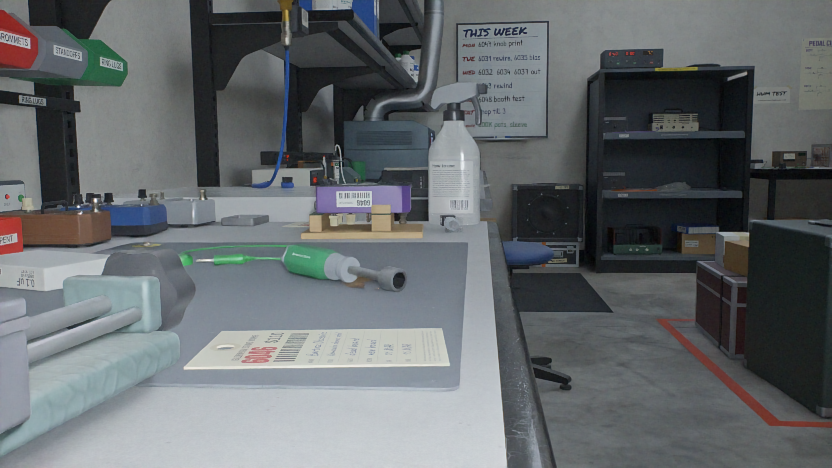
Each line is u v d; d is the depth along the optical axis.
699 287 3.743
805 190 5.939
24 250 0.918
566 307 4.283
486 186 2.734
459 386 0.356
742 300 3.158
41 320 0.182
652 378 2.920
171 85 2.051
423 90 3.670
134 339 0.203
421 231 1.014
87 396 0.171
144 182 1.887
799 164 5.683
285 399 0.340
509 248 2.748
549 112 6.060
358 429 0.301
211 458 0.274
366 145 3.414
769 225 2.830
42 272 0.611
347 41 2.164
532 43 5.998
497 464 0.266
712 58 5.894
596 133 5.601
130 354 0.190
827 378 2.446
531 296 4.630
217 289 0.617
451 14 6.047
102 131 1.679
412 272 0.698
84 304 0.199
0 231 0.826
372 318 0.500
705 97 5.902
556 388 2.806
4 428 0.133
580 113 6.038
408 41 5.548
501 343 0.438
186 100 2.155
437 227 1.163
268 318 0.503
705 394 2.720
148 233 1.063
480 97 6.085
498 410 0.322
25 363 0.137
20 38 0.924
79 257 0.675
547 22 5.967
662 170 5.996
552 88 6.037
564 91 6.030
